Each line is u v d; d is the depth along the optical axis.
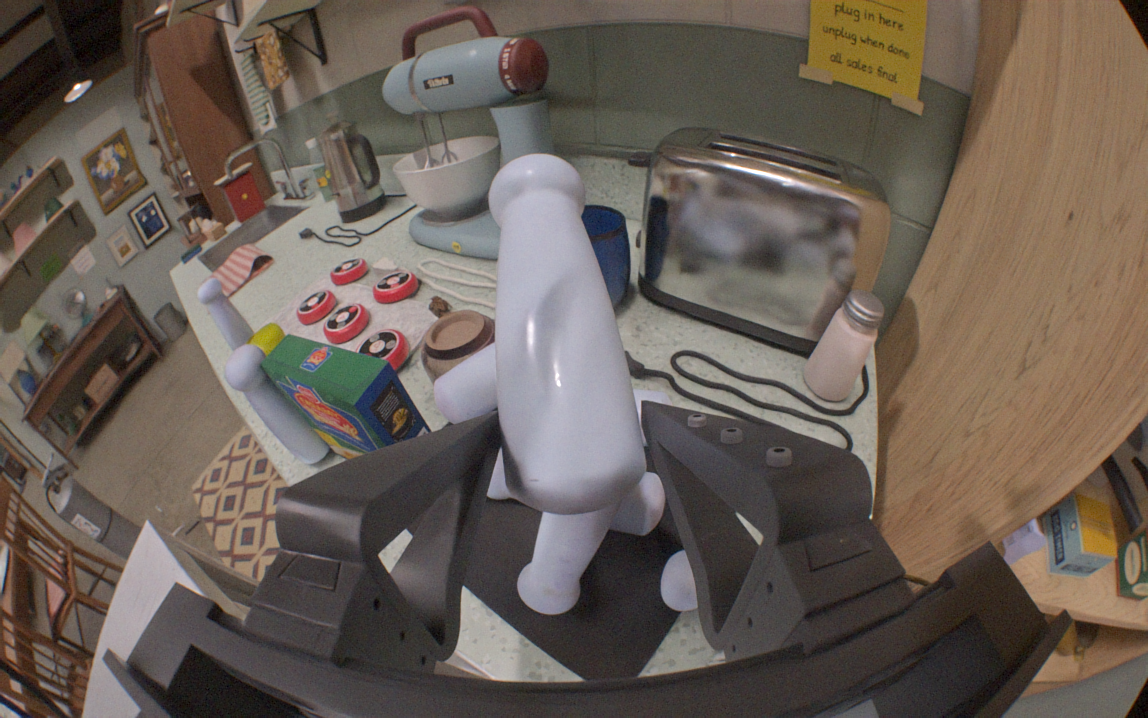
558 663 0.200
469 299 0.471
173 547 0.243
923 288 0.344
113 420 1.682
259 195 1.092
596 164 0.556
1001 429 0.148
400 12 0.498
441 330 0.343
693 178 0.305
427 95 0.420
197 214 1.508
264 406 0.252
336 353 0.231
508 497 0.273
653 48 0.395
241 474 1.330
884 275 0.419
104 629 0.128
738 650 0.053
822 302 0.304
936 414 0.258
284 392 0.257
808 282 0.300
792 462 0.053
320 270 0.615
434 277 0.526
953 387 0.236
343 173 0.675
